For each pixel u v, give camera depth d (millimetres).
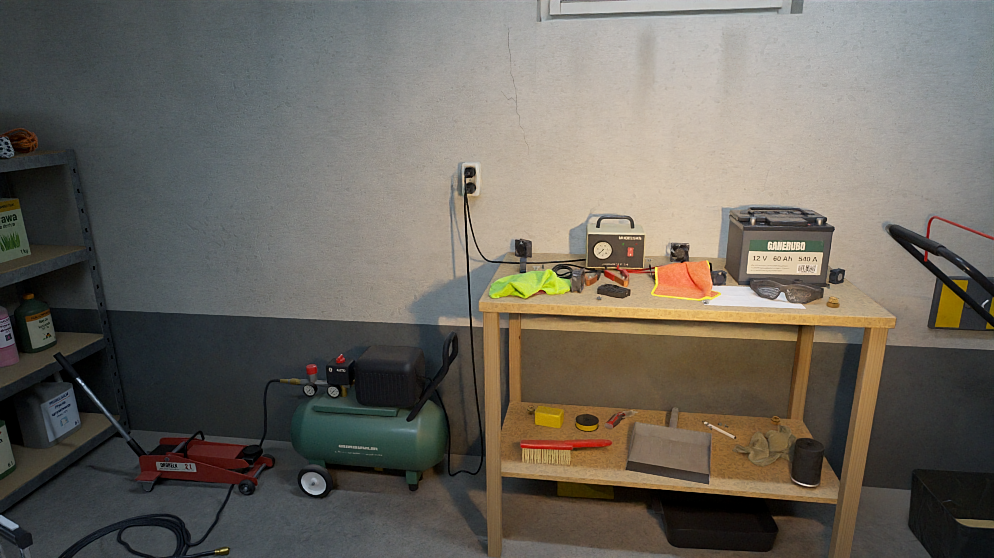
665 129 2046
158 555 1985
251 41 2179
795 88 1952
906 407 2176
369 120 2191
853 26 1881
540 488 2292
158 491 2306
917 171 1964
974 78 1870
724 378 2249
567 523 2105
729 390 2259
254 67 2203
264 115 2246
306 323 2454
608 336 2274
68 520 2156
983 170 1934
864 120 1947
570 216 2174
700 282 1752
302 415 2232
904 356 2128
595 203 2148
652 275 1896
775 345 2187
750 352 2208
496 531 1927
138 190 2408
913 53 1876
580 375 2334
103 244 2499
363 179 2254
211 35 2195
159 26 2215
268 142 2272
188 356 2584
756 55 1944
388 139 2199
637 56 1998
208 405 2637
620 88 2032
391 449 2160
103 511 2200
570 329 2290
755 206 2069
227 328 2517
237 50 2195
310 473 2233
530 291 1727
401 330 2398
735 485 1831
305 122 2229
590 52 2016
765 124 1994
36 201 2492
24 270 2184
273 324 2479
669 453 1988
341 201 2291
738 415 2280
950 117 1908
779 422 2154
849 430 1694
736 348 2212
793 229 1765
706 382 2264
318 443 2201
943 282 1912
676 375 2275
